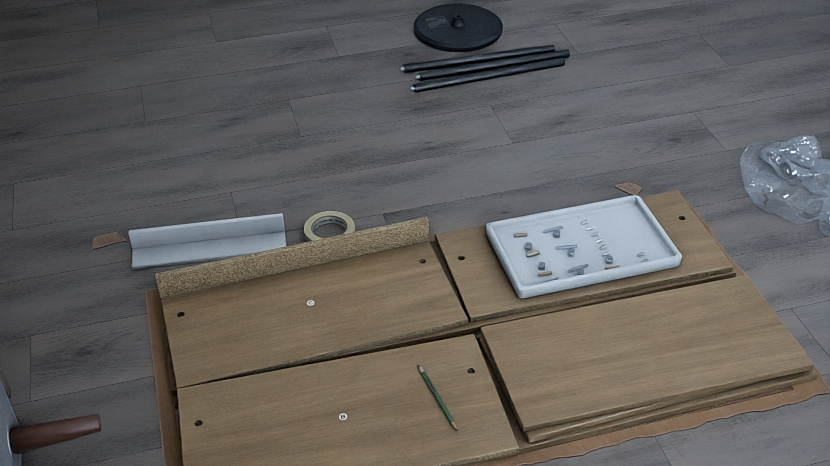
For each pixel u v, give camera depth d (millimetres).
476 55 2877
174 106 2733
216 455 1816
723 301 2078
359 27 3048
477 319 2081
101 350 2063
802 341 2067
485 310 2086
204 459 1810
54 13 3124
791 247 2284
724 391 1940
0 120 2688
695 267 2179
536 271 2156
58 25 3068
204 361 1986
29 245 2309
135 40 2999
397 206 2405
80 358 2047
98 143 2607
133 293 2188
